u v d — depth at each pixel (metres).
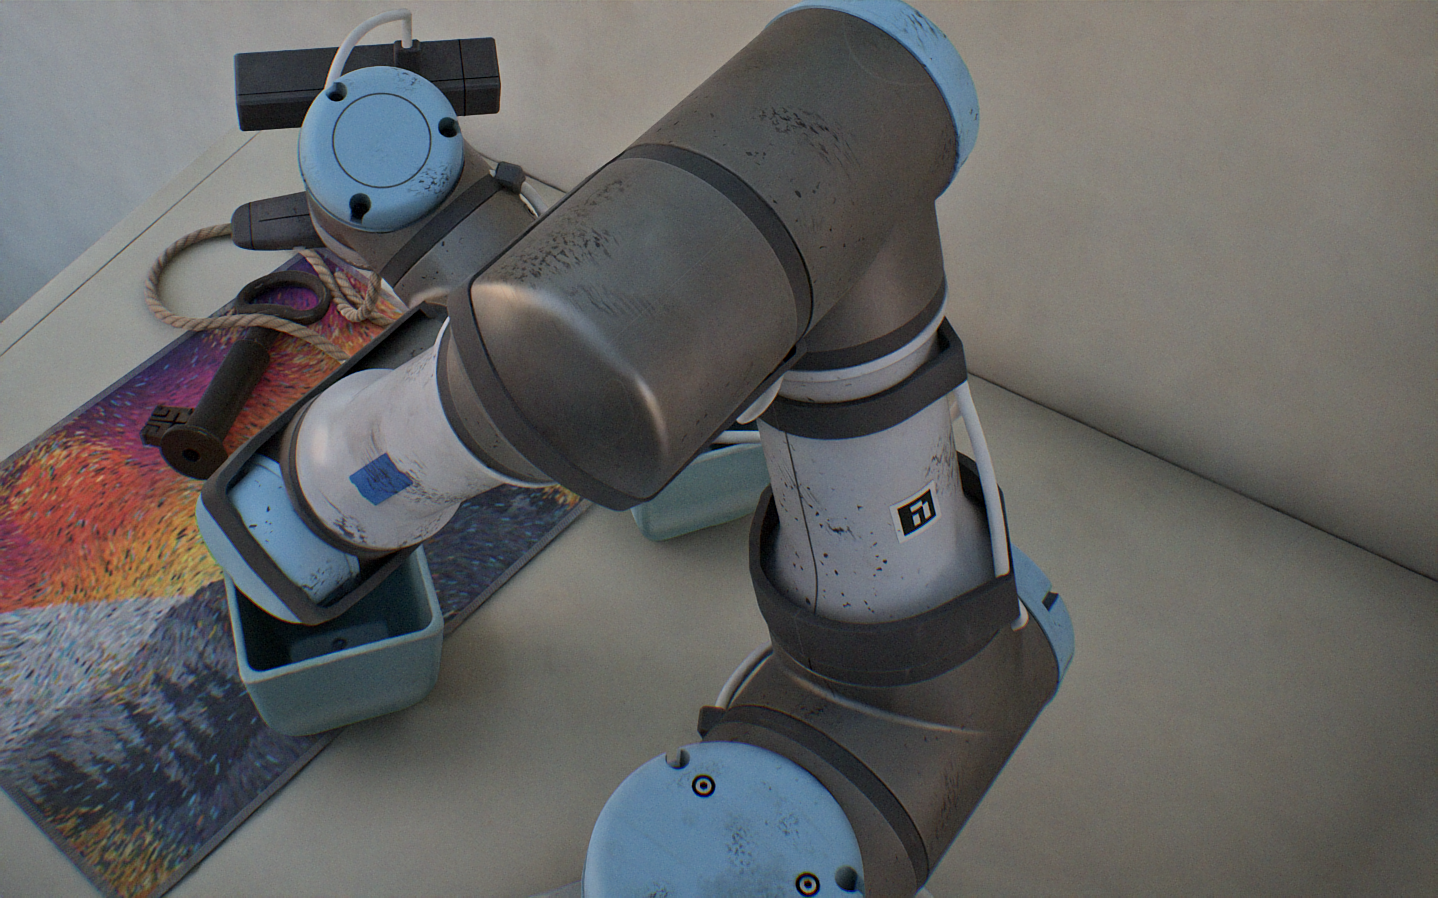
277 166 1.130
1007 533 0.628
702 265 0.480
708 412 0.480
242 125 0.867
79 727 0.847
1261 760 0.847
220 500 0.628
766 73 0.532
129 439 0.970
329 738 0.845
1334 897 0.800
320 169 0.690
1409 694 0.874
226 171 1.126
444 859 0.805
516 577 0.913
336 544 0.632
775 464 0.604
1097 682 0.876
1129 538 0.938
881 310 0.547
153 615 0.891
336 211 0.699
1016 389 1.008
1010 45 0.869
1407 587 0.919
